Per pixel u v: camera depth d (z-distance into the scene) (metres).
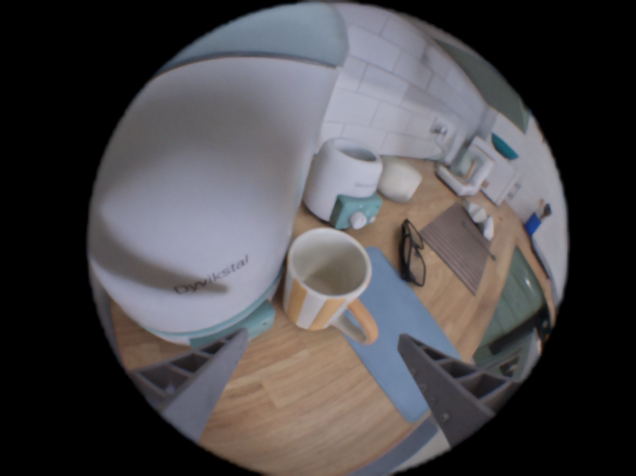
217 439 0.110
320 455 0.133
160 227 0.057
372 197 0.345
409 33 0.302
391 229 0.423
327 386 0.200
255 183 0.080
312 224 0.365
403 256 0.365
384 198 0.499
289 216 0.136
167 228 0.059
